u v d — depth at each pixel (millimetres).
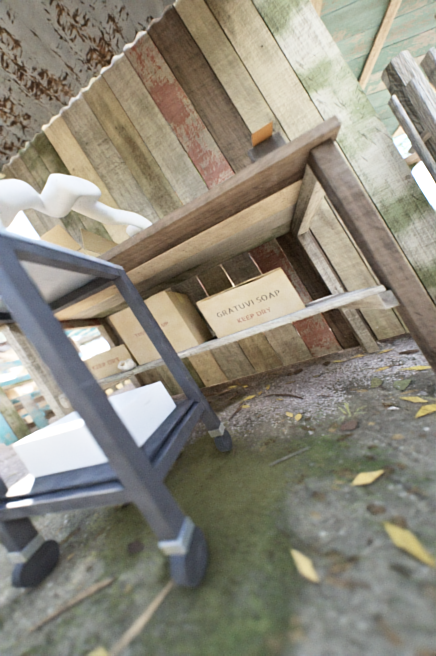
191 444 697
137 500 301
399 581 234
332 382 772
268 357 1116
